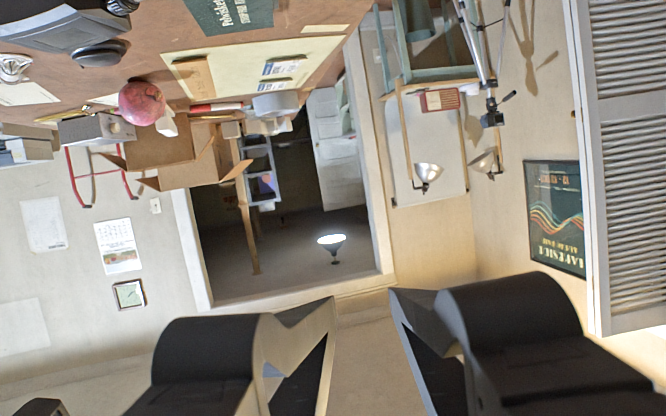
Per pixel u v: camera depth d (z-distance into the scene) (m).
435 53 2.795
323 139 5.834
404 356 2.240
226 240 6.732
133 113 0.505
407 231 2.872
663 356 1.496
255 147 4.340
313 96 5.747
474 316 0.056
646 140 1.328
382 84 2.740
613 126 1.320
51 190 2.377
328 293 2.779
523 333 0.054
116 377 2.427
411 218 2.869
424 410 1.728
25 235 2.369
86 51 0.349
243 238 6.687
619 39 1.273
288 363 0.073
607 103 1.285
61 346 2.470
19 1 0.232
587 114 1.286
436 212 2.903
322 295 2.772
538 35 1.872
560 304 0.055
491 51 2.303
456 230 2.950
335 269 4.185
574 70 1.306
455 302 0.059
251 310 2.684
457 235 2.955
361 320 2.813
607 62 1.275
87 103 0.601
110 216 2.466
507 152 2.353
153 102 0.514
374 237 2.872
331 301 0.125
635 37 1.278
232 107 0.879
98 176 2.430
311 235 6.097
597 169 1.308
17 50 0.336
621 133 1.304
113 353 2.541
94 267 2.472
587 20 1.246
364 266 4.127
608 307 1.373
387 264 2.845
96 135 0.689
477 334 0.055
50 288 2.426
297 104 0.888
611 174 1.328
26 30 0.242
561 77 1.779
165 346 0.061
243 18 0.334
